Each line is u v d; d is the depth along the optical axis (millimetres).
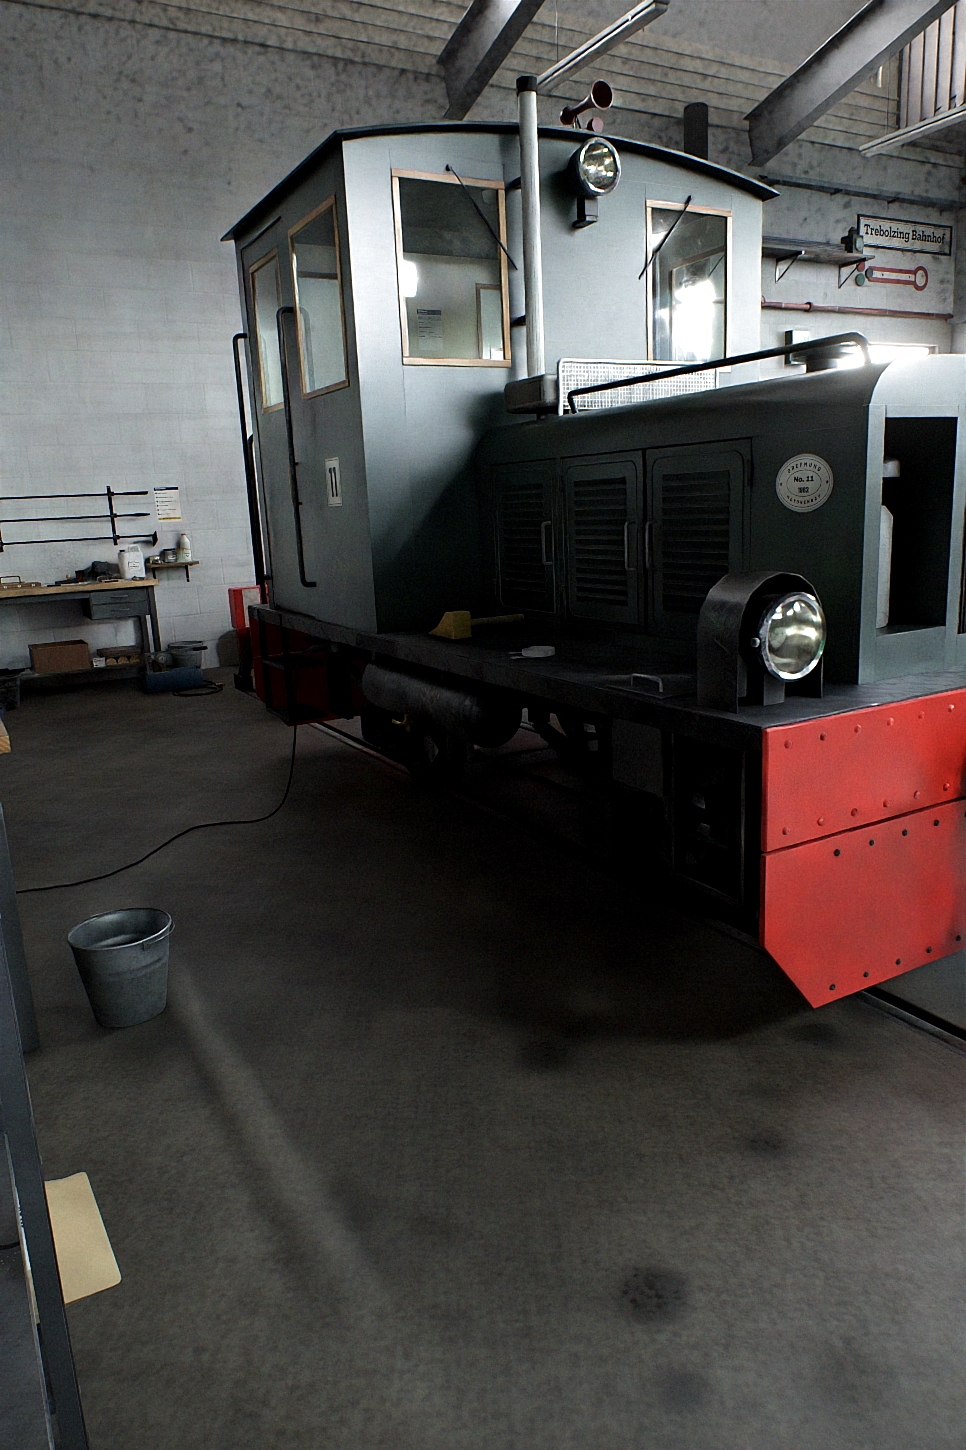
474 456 4138
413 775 5132
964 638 2768
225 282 8633
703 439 2949
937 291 12951
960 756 2527
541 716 3577
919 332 12921
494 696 3518
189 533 8854
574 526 3594
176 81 8174
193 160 8340
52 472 8229
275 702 5755
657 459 3140
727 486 2886
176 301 8467
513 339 4132
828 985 2428
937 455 2674
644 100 10284
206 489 8859
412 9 9050
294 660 5339
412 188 4604
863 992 2779
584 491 3499
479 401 4105
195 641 8945
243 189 8573
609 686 2705
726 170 4423
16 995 2640
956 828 2571
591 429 3446
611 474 3359
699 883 2476
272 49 8491
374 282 3802
